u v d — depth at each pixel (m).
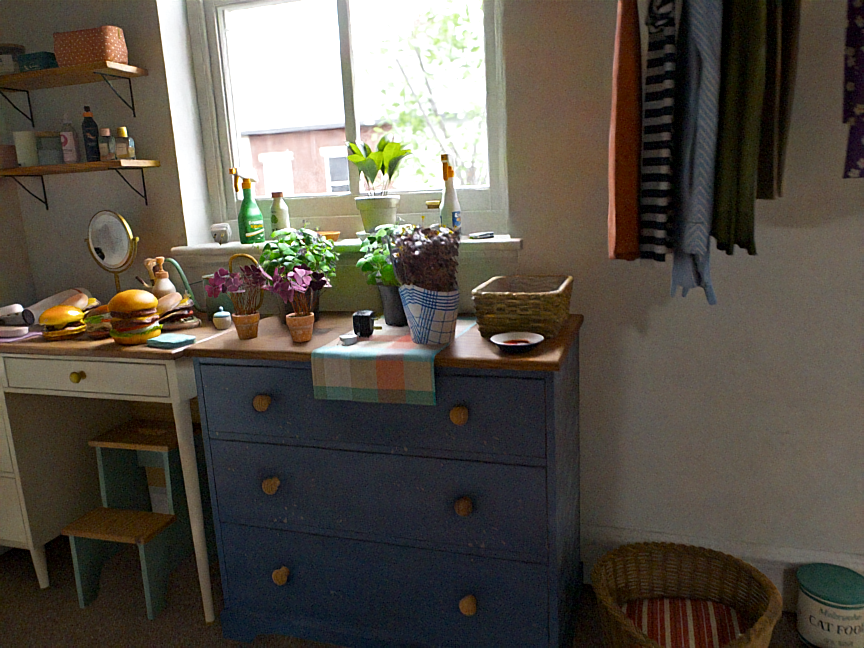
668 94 1.066
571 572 1.608
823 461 1.586
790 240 1.508
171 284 1.896
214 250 1.950
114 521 1.810
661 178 1.097
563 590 1.464
